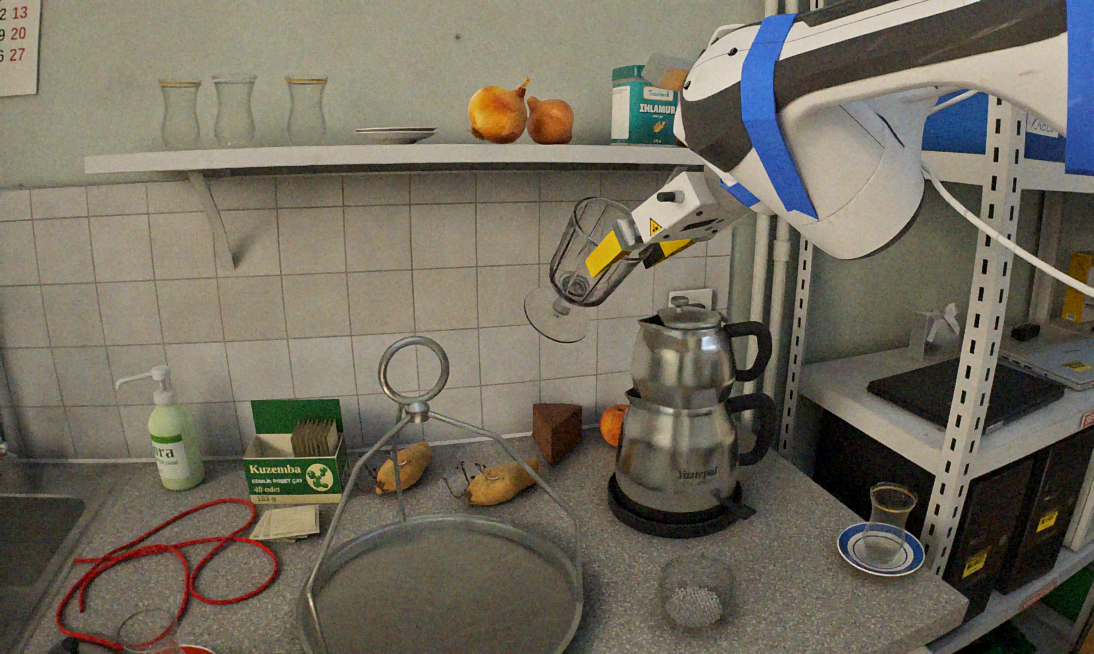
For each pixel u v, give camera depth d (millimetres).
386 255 869
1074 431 902
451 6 843
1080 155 218
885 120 376
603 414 970
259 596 549
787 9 1011
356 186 835
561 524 751
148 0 679
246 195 779
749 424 1132
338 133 820
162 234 740
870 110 359
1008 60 215
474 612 571
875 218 360
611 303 1014
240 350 810
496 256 930
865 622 558
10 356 667
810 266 1096
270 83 771
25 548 610
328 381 867
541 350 984
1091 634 1041
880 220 361
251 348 816
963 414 763
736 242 1090
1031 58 207
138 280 736
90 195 689
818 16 299
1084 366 1055
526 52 897
